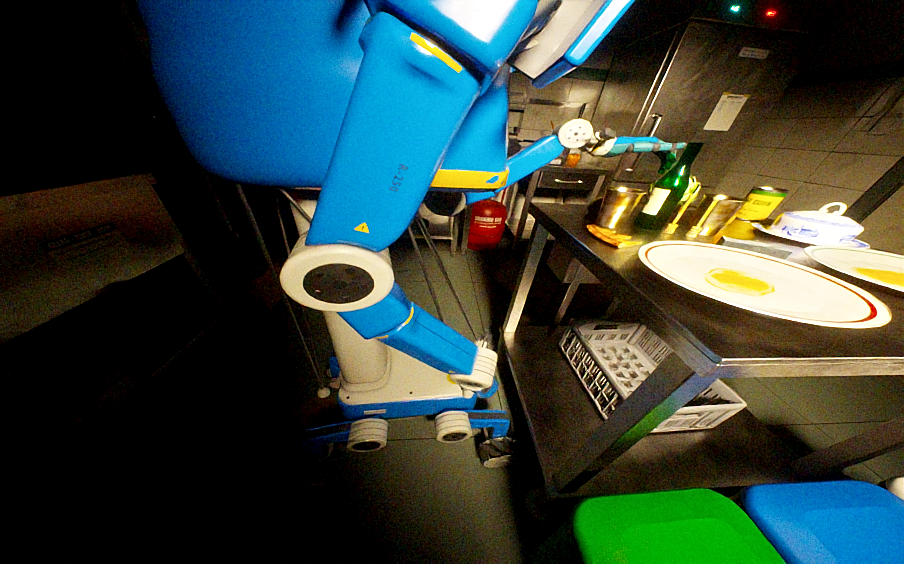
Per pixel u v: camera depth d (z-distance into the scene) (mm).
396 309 321
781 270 472
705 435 807
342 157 207
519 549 700
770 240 657
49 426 723
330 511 742
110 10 932
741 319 343
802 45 1448
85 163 1132
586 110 2159
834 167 1570
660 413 398
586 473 563
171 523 698
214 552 658
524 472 859
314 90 264
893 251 1358
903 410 1176
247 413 965
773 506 451
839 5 1364
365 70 181
